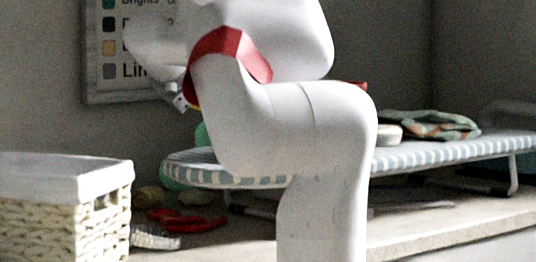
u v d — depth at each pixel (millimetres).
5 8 1886
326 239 1184
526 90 2392
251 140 1135
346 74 2418
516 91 2413
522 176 2205
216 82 1168
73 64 1984
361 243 1211
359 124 1183
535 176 2188
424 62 2575
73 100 1992
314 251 1187
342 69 2409
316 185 1194
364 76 2453
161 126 2120
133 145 2084
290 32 1214
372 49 2462
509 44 2416
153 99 2079
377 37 2468
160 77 1784
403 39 2522
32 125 1943
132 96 2047
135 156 2089
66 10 1964
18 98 1920
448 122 2037
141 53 1718
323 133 1164
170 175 1724
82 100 1999
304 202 1191
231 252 1630
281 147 1148
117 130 2058
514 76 2413
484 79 2476
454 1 2520
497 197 2040
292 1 1240
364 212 1212
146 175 2109
